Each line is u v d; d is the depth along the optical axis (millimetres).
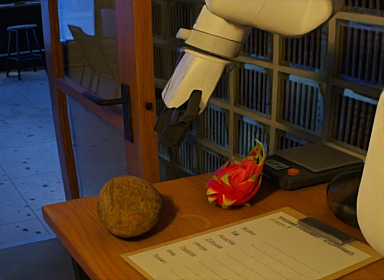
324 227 833
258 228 856
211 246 805
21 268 2137
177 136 760
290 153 1089
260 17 629
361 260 751
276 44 1350
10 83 5676
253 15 627
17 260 2198
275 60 1376
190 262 761
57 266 2158
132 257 776
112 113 1392
